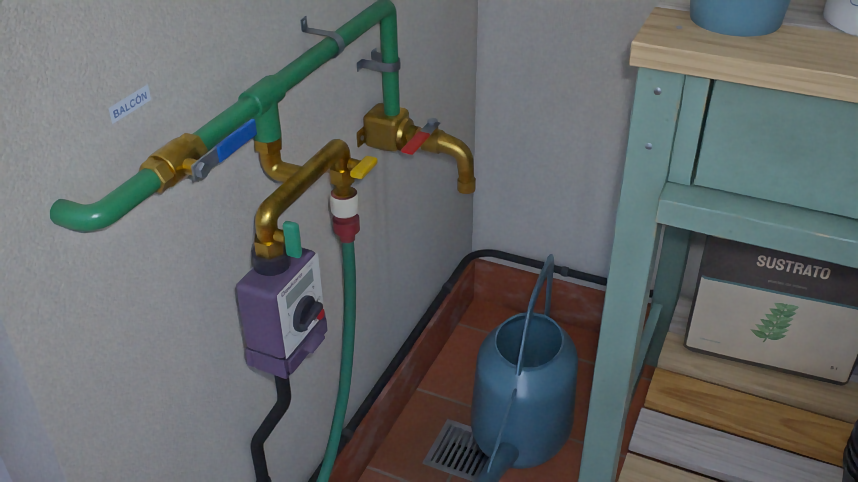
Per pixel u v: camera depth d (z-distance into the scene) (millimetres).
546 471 1438
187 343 896
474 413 1456
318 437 1264
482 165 1626
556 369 1371
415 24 1233
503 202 1653
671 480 1209
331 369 1249
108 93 706
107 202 679
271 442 1128
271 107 848
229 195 902
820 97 754
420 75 1293
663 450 1253
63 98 663
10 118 621
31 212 660
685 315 1496
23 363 690
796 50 760
